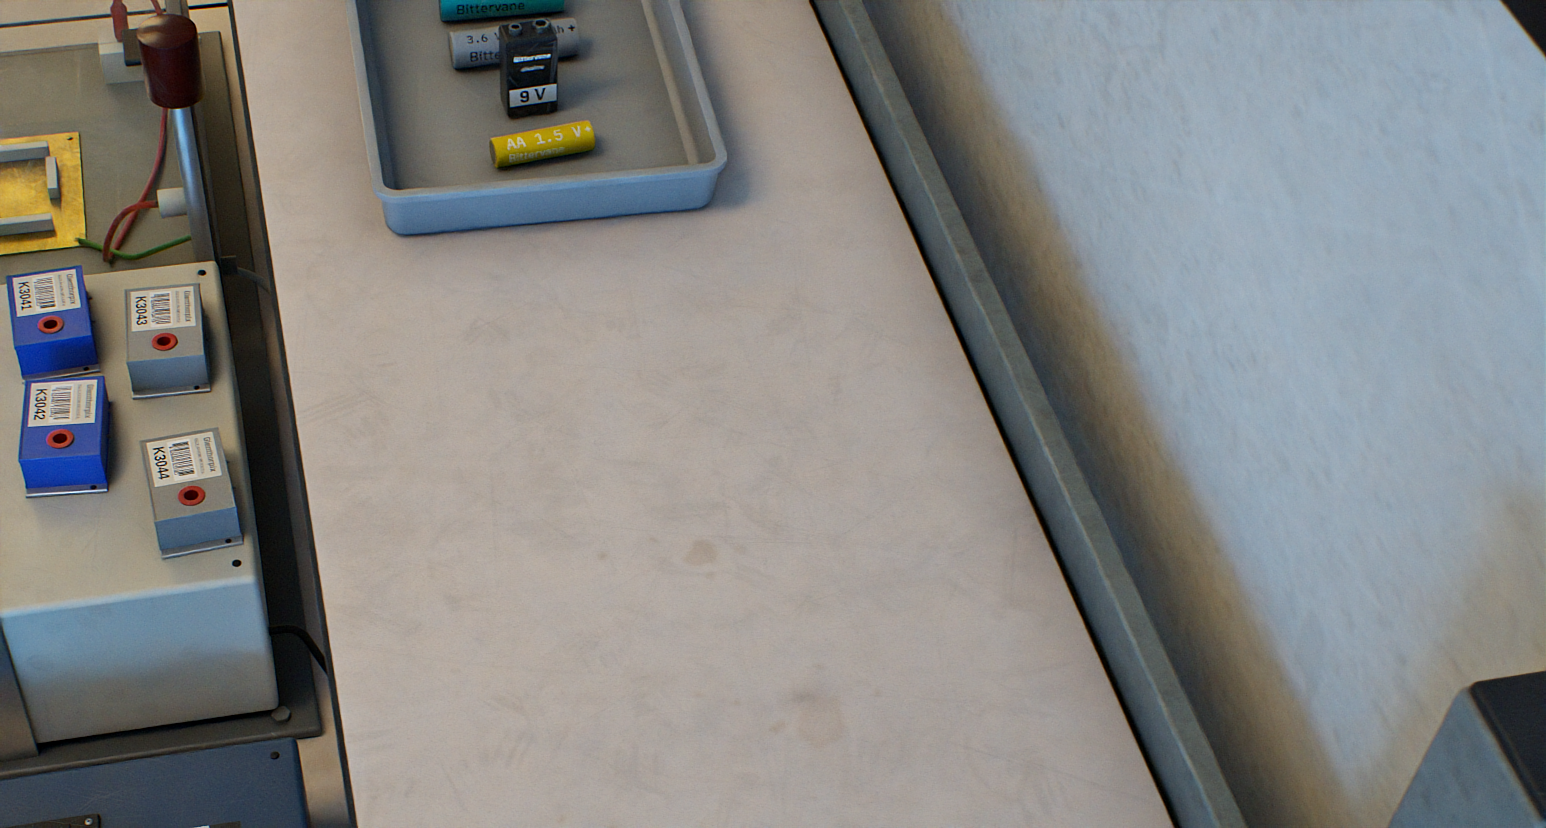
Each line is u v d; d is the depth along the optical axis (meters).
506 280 1.000
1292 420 0.808
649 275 1.005
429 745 0.828
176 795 1.313
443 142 1.060
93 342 1.469
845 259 1.016
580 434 0.937
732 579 0.886
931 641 0.867
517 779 0.819
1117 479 0.987
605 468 0.925
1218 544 0.889
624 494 0.915
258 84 1.091
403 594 0.876
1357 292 0.747
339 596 0.875
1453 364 0.693
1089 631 0.874
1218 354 0.863
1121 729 0.841
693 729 0.836
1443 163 0.682
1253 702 0.877
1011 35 1.039
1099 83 0.942
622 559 0.891
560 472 0.922
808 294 1.000
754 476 0.924
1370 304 0.739
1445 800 0.619
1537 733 0.589
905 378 0.965
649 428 0.941
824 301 0.997
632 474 0.923
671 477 0.922
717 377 0.962
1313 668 0.820
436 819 0.806
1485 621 0.696
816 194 1.046
